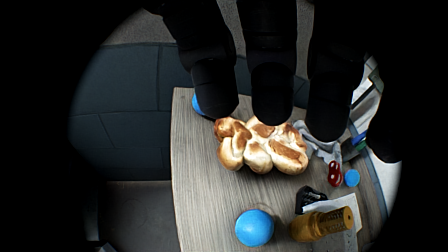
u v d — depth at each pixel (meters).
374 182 0.402
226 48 0.059
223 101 0.072
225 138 0.238
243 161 0.253
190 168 0.263
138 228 0.818
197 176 0.260
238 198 0.267
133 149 0.626
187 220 0.216
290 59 0.059
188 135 0.295
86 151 0.513
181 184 0.242
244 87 0.472
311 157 0.410
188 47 0.057
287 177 0.335
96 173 0.713
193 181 0.253
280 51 0.058
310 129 0.066
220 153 0.234
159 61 0.314
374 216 0.364
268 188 0.301
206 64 0.063
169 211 0.973
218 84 0.068
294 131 0.320
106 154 0.592
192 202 0.234
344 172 0.457
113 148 0.571
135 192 0.934
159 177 0.998
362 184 0.445
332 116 0.054
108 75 0.281
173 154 0.263
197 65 0.065
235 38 0.309
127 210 0.845
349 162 0.515
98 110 0.363
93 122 0.395
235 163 0.228
